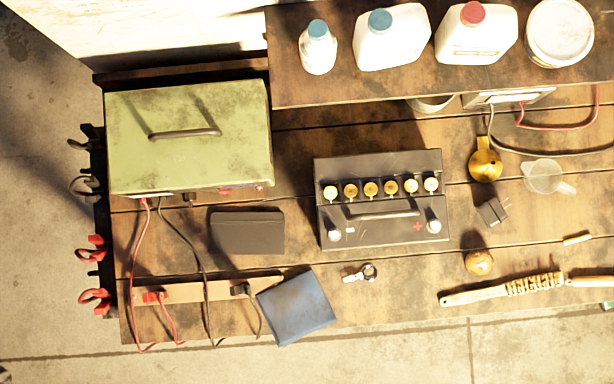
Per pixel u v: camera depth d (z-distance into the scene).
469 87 1.605
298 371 2.867
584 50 1.525
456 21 1.402
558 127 2.046
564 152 2.048
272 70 1.608
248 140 1.843
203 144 1.843
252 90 1.848
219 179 1.839
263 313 2.031
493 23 1.408
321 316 2.026
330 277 2.036
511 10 1.432
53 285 2.885
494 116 2.054
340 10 1.613
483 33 1.406
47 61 2.925
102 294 2.017
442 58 1.569
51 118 2.915
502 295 2.020
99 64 1.988
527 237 2.038
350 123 2.055
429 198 1.869
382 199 1.874
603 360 2.863
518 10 1.612
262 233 2.032
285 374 2.867
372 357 2.868
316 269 2.037
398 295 2.033
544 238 2.038
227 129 1.844
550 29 1.529
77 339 2.876
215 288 2.024
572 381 2.860
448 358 2.866
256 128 1.844
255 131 1.844
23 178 2.905
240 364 2.869
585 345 2.866
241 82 1.849
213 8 1.609
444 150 2.050
